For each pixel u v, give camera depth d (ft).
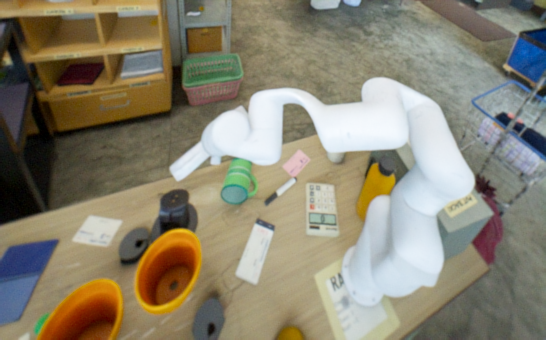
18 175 3.651
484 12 17.897
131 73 6.196
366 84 1.874
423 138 1.651
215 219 2.699
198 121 7.038
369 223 2.112
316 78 9.294
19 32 5.259
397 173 2.895
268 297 2.261
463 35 14.207
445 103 9.161
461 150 6.953
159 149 6.211
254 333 2.073
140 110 6.519
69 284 2.154
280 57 10.049
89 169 5.603
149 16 6.939
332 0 15.515
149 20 6.773
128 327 2.006
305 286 2.357
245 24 11.795
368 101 1.715
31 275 2.149
